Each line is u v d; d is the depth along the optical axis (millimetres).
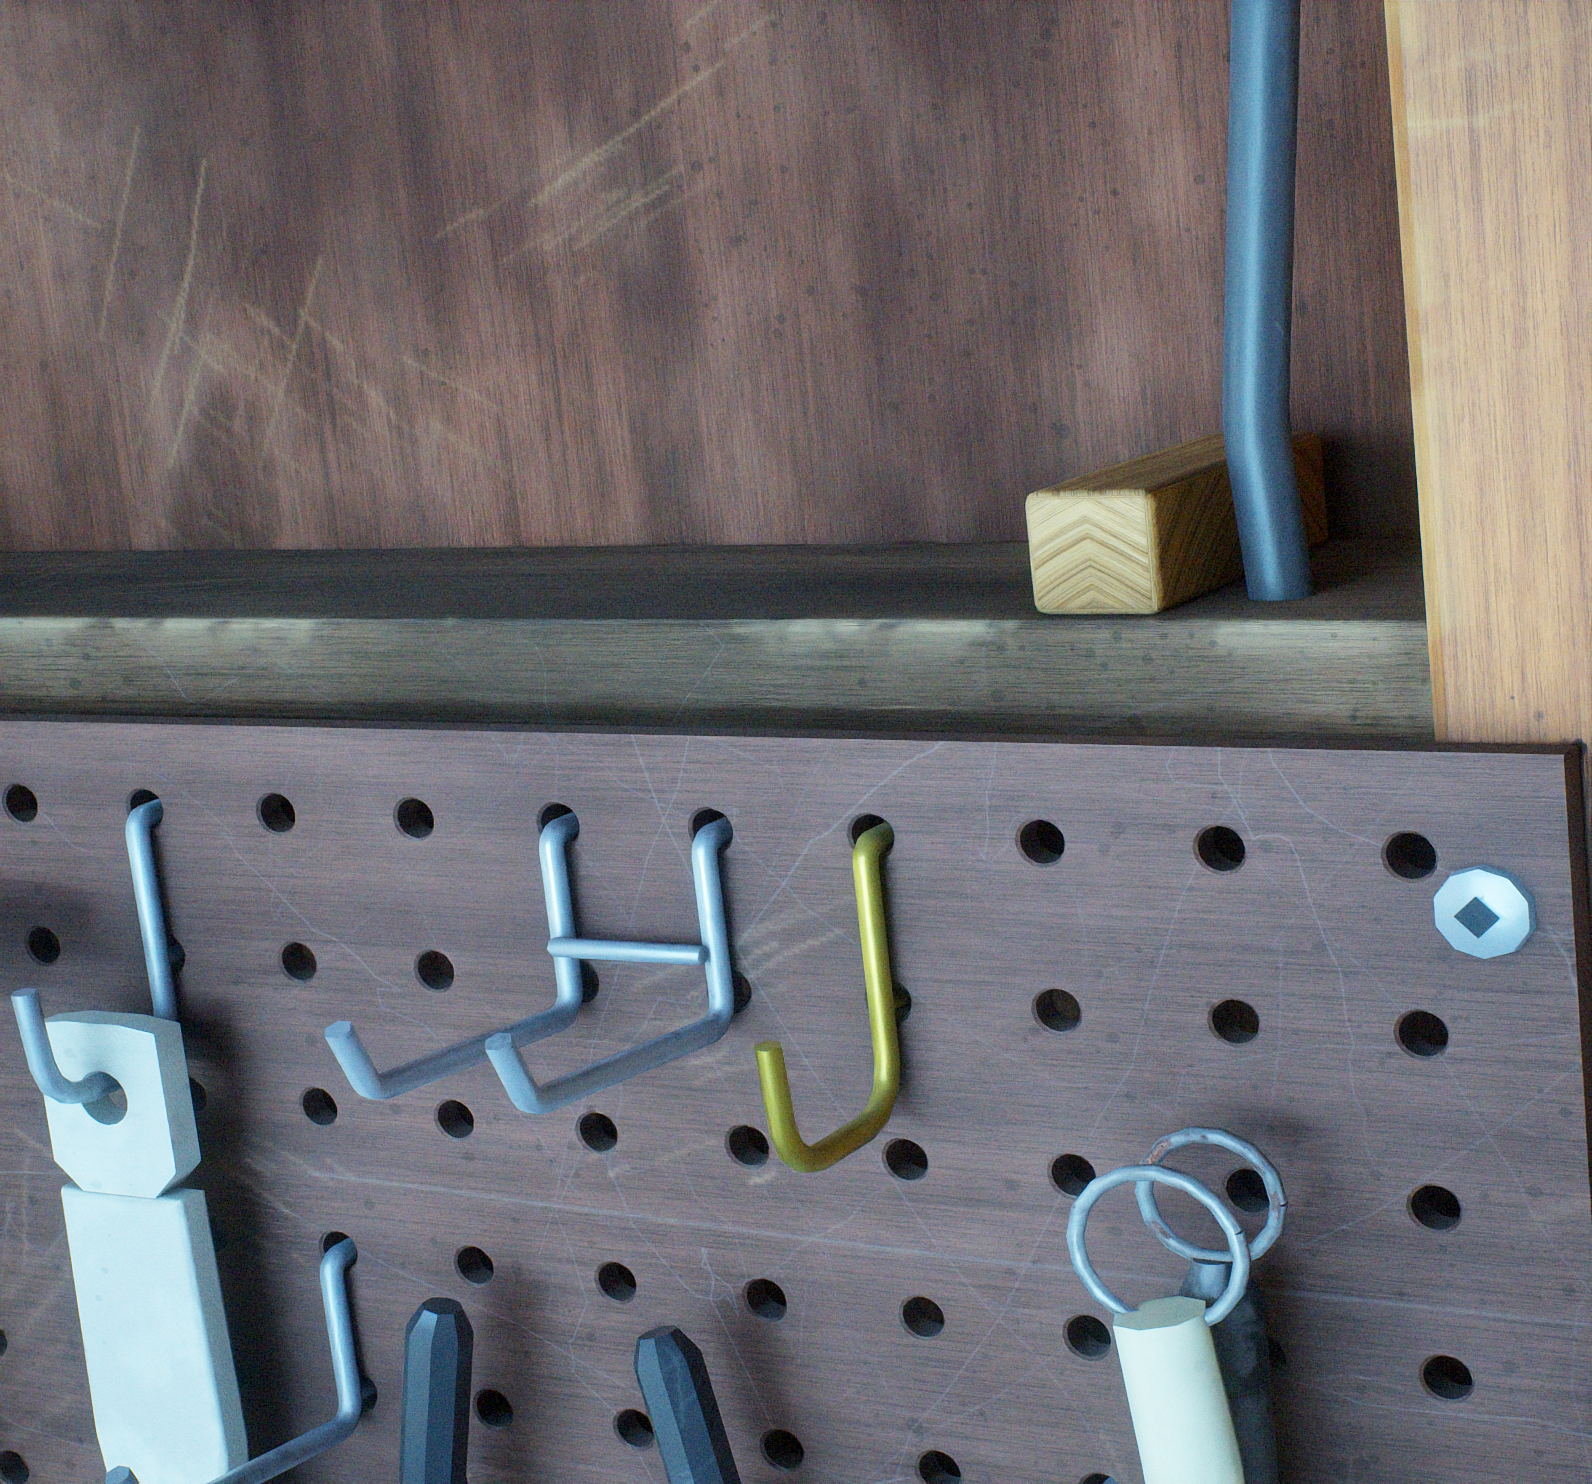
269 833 537
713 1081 507
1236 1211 469
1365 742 448
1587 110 417
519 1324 536
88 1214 549
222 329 639
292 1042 545
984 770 472
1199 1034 465
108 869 556
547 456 610
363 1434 558
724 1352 518
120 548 664
